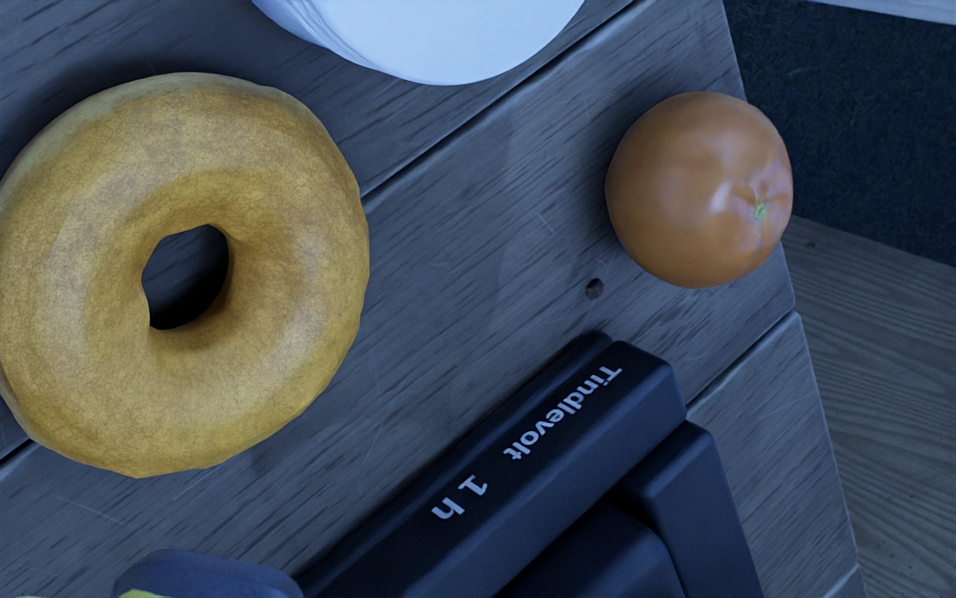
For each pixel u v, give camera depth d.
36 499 0.340
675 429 0.434
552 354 0.443
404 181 0.384
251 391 0.326
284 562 0.397
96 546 0.355
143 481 0.358
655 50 0.430
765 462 0.540
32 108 0.308
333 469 0.398
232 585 0.089
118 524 0.357
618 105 0.427
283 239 0.321
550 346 0.441
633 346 0.433
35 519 0.341
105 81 0.317
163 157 0.292
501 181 0.406
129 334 0.304
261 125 0.306
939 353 0.927
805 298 1.020
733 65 0.456
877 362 0.940
